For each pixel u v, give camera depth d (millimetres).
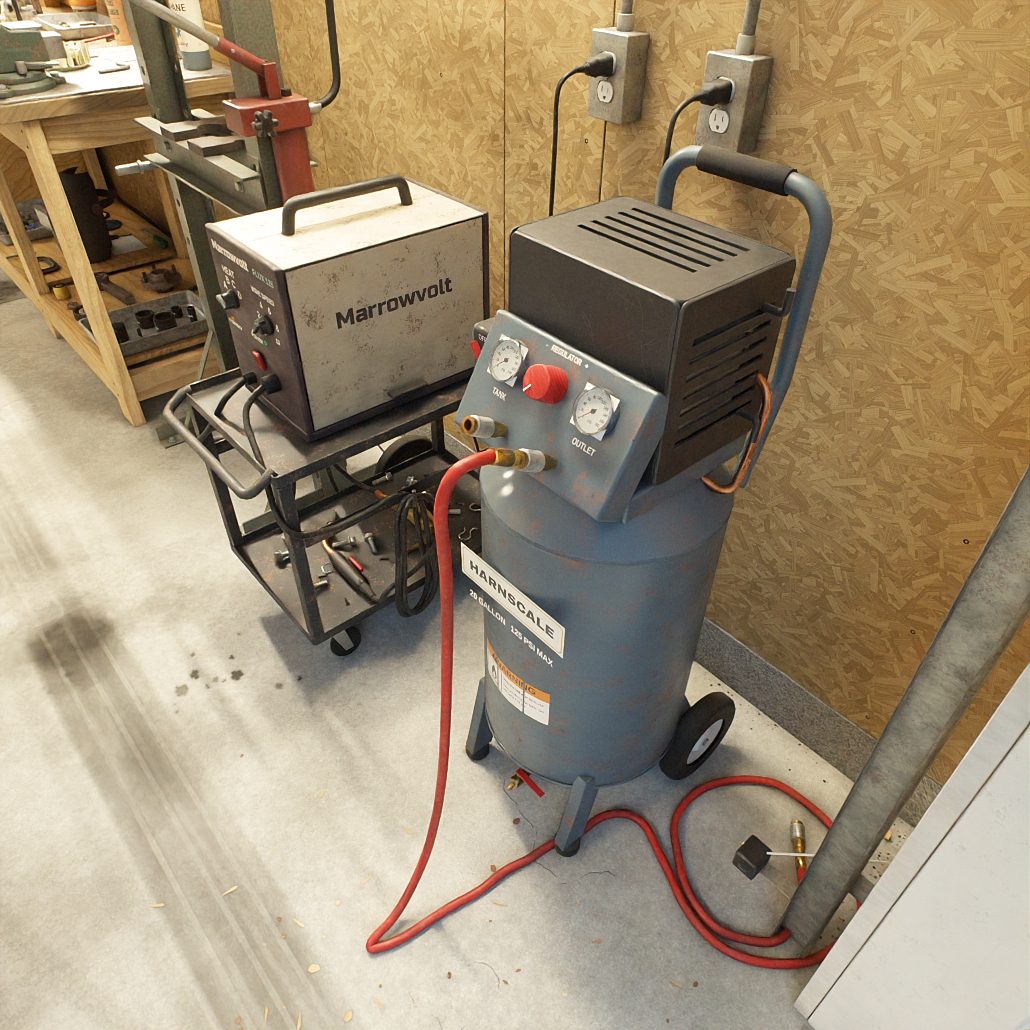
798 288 954
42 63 1817
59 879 1325
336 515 1851
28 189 3337
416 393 1487
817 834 1413
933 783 1333
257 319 1263
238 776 1480
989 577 746
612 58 1158
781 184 909
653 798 1462
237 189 1635
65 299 2650
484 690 1417
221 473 1326
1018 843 746
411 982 1214
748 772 1507
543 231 917
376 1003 1191
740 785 1486
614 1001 1200
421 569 1732
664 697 1195
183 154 1806
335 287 1253
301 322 1243
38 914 1281
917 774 891
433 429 2001
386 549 1780
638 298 812
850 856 1077
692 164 997
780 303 902
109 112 1942
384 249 1279
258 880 1330
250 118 1412
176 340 2435
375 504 1457
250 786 1464
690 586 1040
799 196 903
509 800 1453
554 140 1177
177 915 1284
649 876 1349
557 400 902
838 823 1067
